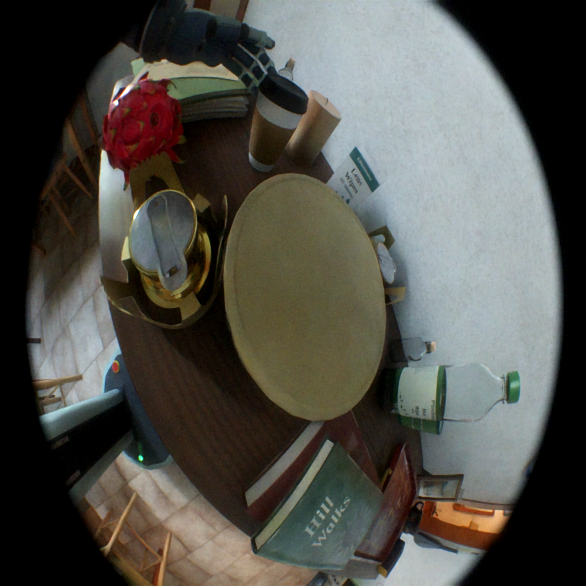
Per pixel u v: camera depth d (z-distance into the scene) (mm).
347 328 124
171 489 505
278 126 133
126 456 300
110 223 85
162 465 400
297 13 115
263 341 88
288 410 87
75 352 289
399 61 94
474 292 159
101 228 77
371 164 177
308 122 177
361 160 174
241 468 123
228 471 116
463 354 204
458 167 117
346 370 116
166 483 500
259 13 137
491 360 140
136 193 74
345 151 267
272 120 127
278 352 92
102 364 430
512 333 90
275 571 592
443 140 118
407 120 148
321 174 270
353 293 135
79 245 349
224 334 144
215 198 159
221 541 534
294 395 92
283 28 157
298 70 221
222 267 140
